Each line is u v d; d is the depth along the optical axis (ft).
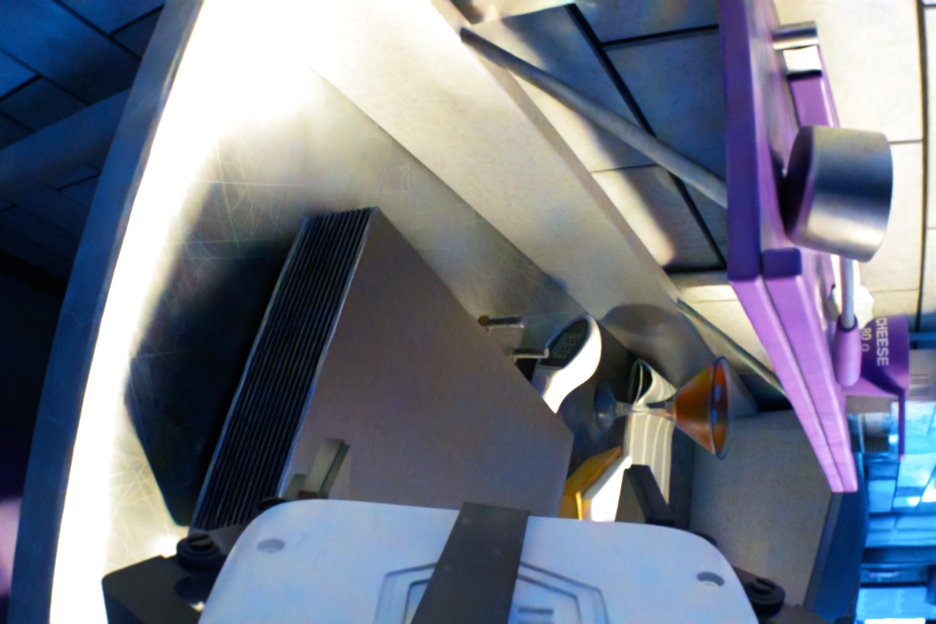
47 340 3.080
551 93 1.257
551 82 1.254
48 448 1.053
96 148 1.553
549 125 1.729
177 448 1.206
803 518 3.685
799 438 3.837
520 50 1.597
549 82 1.256
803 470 3.770
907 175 1.779
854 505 4.950
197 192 1.270
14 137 2.181
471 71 1.489
